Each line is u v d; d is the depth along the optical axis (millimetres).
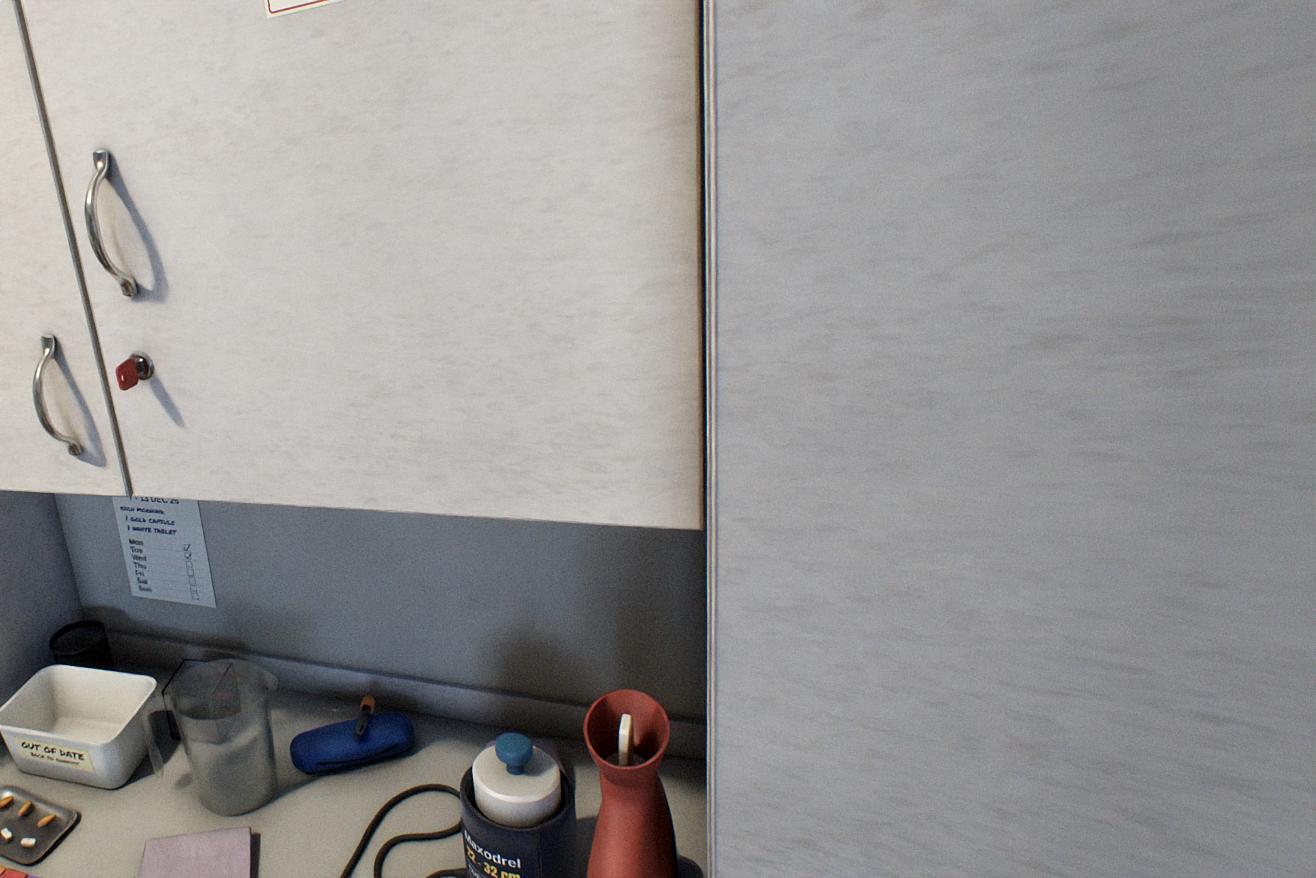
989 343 347
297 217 615
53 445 803
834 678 418
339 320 627
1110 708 377
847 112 341
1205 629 357
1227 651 358
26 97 683
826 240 359
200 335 687
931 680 399
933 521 377
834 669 416
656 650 1005
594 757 601
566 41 502
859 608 402
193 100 620
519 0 505
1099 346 336
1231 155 312
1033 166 326
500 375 587
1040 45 316
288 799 1070
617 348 547
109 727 1261
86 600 1422
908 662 401
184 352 699
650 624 997
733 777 459
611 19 488
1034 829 406
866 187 347
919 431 367
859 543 392
